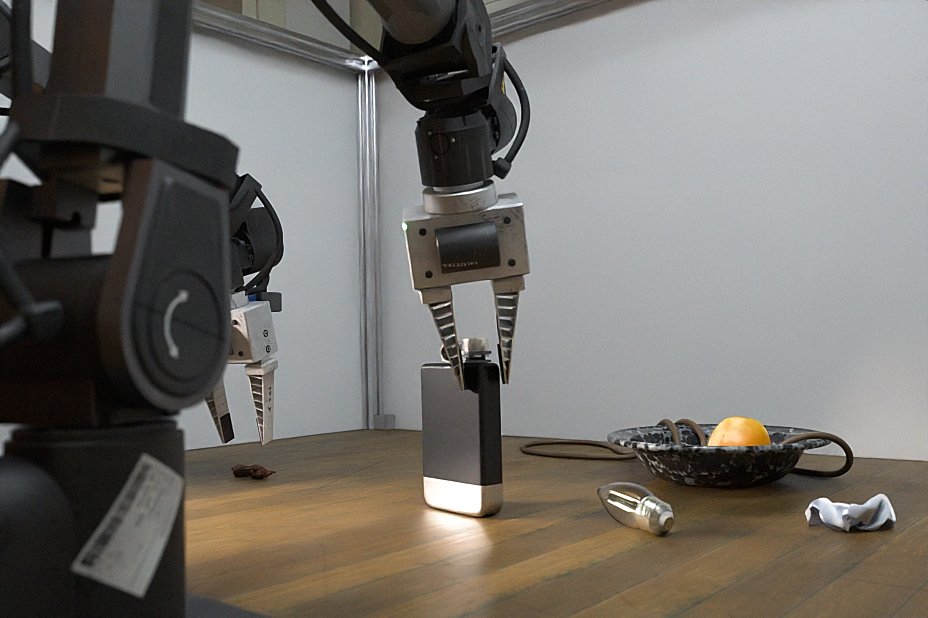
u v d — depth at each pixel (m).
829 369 1.100
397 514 0.778
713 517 0.732
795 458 0.866
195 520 0.772
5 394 0.318
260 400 0.974
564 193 1.364
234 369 1.401
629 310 1.286
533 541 0.659
